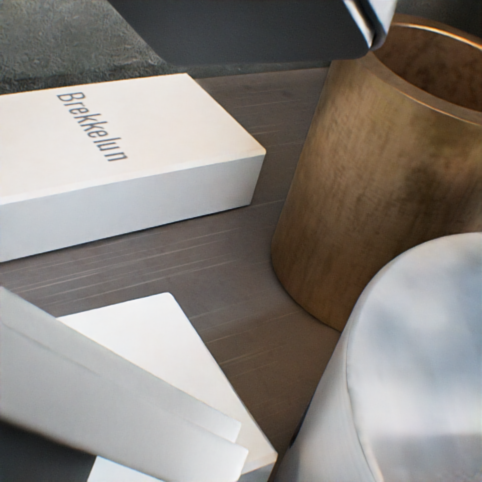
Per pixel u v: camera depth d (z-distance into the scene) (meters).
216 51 0.090
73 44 0.298
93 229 0.235
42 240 0.226
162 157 0.240
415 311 0.158
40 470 0.057
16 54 0.286
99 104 0.256
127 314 0.185
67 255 0.233
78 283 0.224
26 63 0.291
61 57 0.298
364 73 0.195
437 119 0.187
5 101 0.245
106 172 0.228
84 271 0.229
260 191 0.283
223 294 0.236
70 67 0.304
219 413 0.063
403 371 0.144
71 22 0.290
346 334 0.150
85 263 0.232
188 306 0.228
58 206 0.221
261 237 0.262
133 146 0.242
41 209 0.217
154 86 0.274
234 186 0.261
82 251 0.236
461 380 0.145
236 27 0.084
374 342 0.148
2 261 0.222
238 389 0.208
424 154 0.193
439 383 0.143
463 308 0.162
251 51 0.087
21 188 0.213
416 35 0.232
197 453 0.059
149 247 0.244
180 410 0.059
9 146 0.227
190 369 0.177
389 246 0.212
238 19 0.082
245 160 0.255
